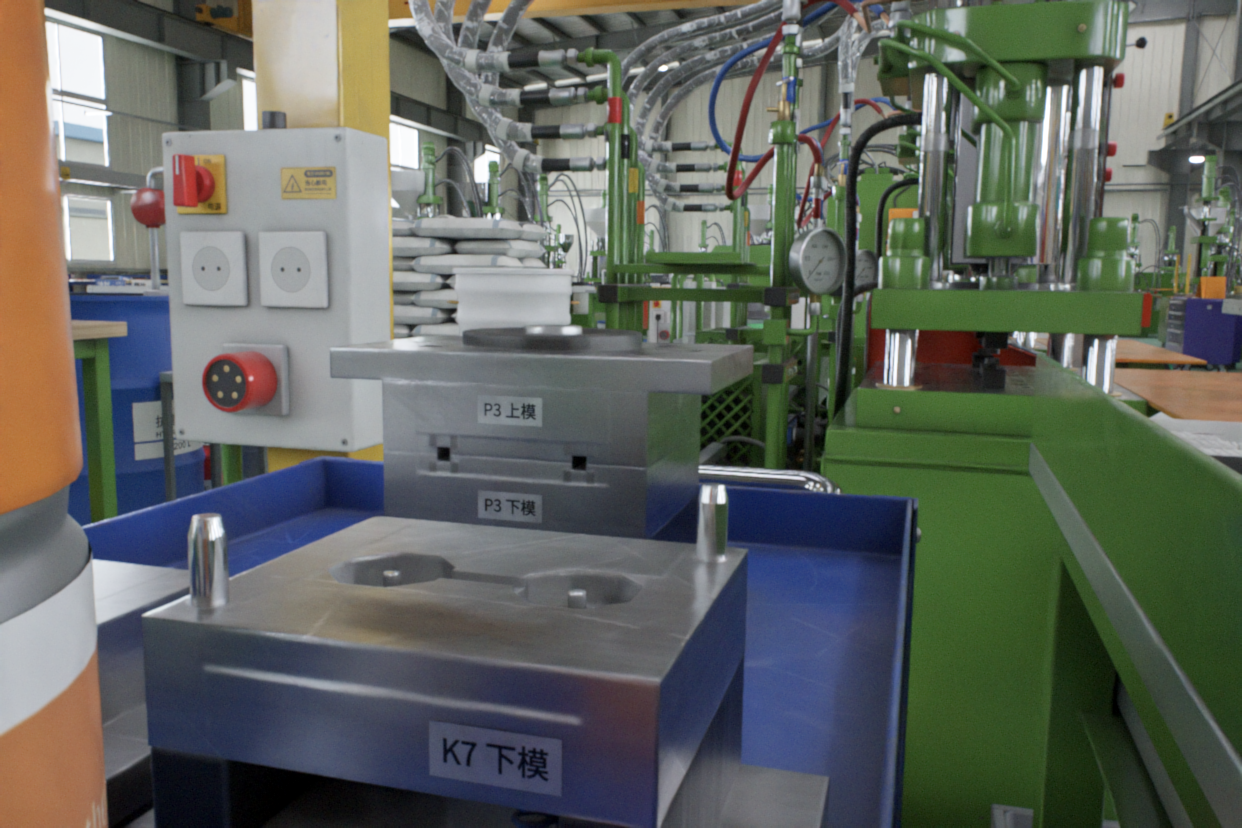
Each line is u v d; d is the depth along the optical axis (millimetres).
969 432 1514
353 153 1126
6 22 72
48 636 77
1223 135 21904
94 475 2857
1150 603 432
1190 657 367
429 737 248
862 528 683
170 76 17113
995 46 1489
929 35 1518
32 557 78
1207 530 354
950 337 2094
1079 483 636
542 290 6067
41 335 77
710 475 773
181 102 17316
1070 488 672
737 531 708
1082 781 868
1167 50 26468
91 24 14605
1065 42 1462
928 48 1521
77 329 2695
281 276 1148
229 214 1167
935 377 1744
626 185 1697
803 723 423
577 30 25677
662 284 17813
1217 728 334
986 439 1470
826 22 27025
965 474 1484
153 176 3430
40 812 76
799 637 525
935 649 1528
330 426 1165
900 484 1513
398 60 24283
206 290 1178
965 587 1505
